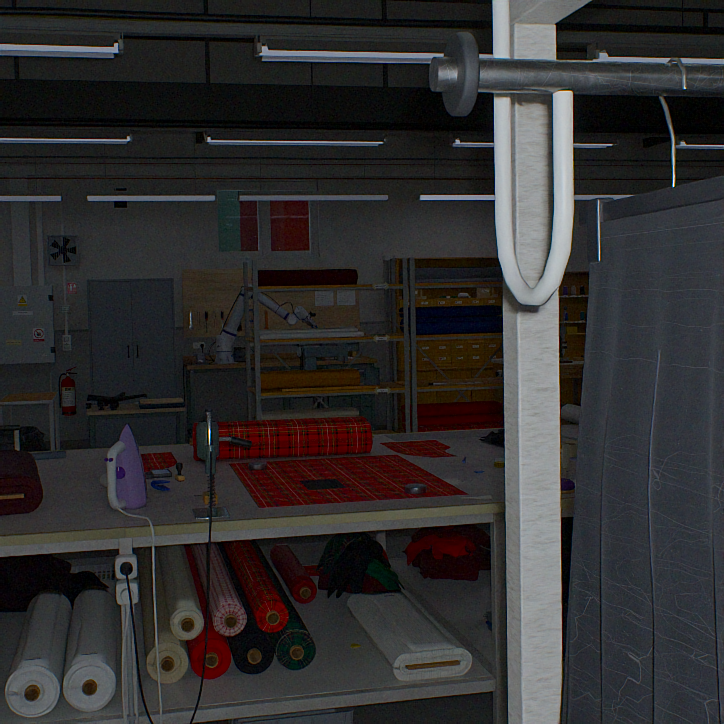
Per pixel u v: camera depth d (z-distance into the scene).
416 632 3.823
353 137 9.375
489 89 0.794
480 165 12.461
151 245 11.706
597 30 5.802
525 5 1.157
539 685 1.244
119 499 3.567
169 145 11.686
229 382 11.977
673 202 0.829
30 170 11.323
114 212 11.601
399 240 12.304
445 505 3.534
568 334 10.597
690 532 0.796
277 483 4.008
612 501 0.906
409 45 5.569
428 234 12.374
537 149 1.205
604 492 0.914
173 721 3.397
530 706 1.243
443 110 10.880
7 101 9.974
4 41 5.115
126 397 9.803
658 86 0.818
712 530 0.768
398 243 12.303
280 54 5.543
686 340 0.804
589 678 0.995
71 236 11.498
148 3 11.552
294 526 3.404
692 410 0.792
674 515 0.813
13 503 3.527
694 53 5.904
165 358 11.346
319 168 11.985
